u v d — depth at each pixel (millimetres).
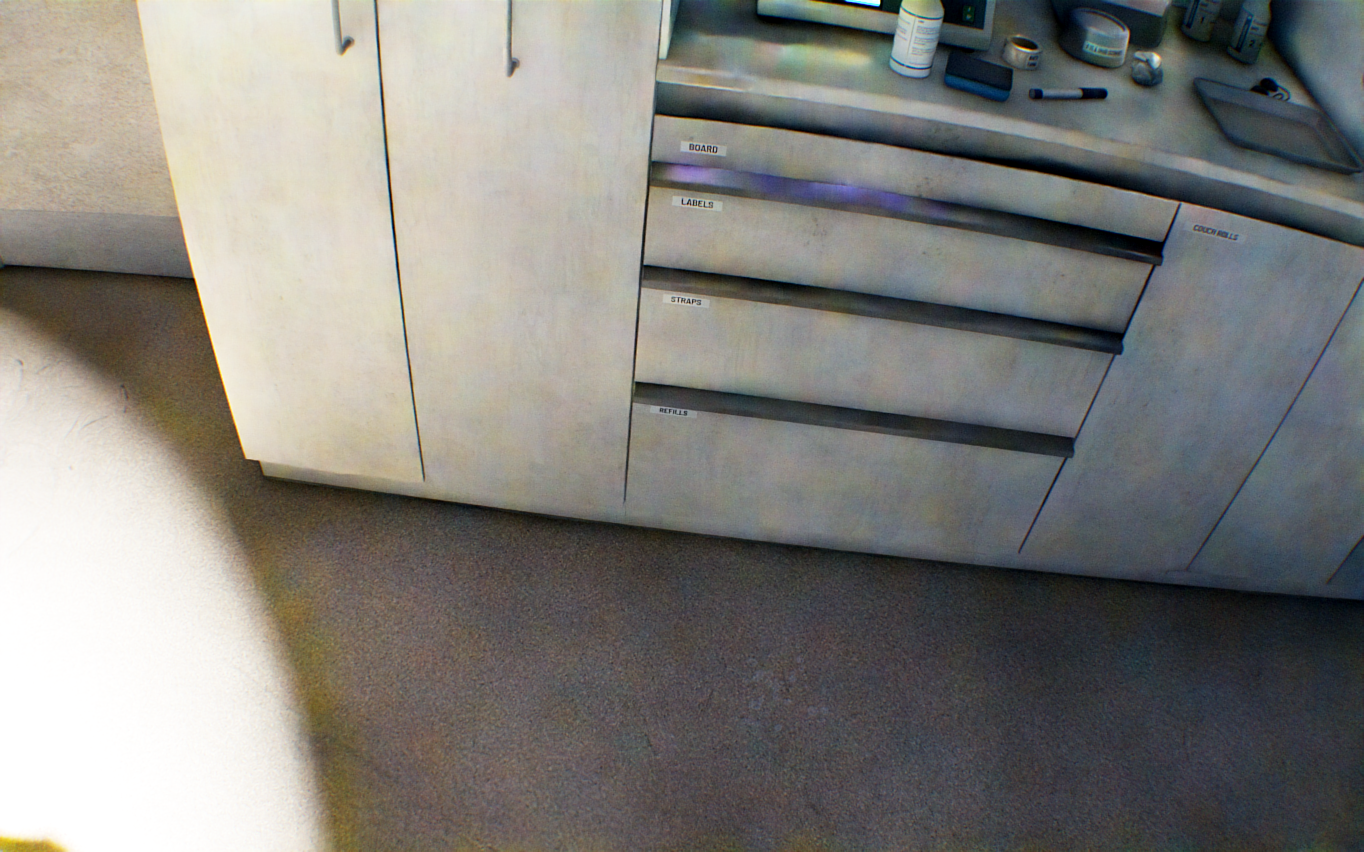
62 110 2097
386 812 1611
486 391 1754
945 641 1931
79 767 1577
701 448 1807
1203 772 1753
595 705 1788
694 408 1697
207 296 1647
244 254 1577
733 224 1470
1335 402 1578
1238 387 1583
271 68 1329
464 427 1823
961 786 1724
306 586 1895
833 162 1380
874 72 1322
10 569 1831
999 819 1683
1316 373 1538
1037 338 1523
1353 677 1911
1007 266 1471
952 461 1774
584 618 1908
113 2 1893
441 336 1672
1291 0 1583
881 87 1294
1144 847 1647
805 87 1281
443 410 1796
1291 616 2017
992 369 1616
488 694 1782
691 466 1842
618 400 1742
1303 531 1824
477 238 1525
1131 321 1515
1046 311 1521
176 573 1879
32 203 2302
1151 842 1654
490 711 1760
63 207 2308
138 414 2146
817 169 1391
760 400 1709
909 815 1683
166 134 1414
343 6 1257
